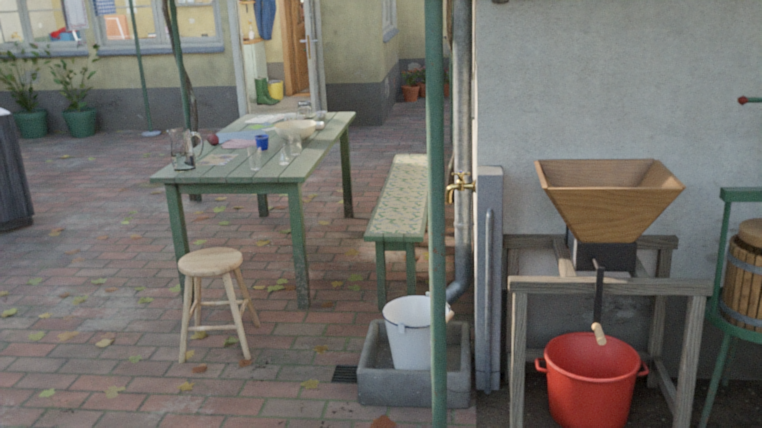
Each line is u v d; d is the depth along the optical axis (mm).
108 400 2915
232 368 3114
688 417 2416
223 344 3317
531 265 2808
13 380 3095
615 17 2448
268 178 3353
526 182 2692
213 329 3152
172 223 3556
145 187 5923
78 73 8124
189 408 2836
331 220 4932
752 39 2419
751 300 2333
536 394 2829
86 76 8124
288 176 3339
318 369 3076
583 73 2527
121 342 3382
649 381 2831
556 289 2311
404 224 3528
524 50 2524
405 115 8411
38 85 8236
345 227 4784
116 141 7699
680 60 2471
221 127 8138
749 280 2322
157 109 8158
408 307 3022
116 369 3147
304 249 3532
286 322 3506
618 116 2564
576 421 2562
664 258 2645
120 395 2947
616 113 2561
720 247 2383
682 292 2261
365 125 7920
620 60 2496
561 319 2874
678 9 2415
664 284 2259
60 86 8206
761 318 2328
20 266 4358
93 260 4403
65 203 5582
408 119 8177
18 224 5071
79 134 7951
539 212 2727
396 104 9132
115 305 3774
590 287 2294
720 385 2835
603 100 2551
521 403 2478
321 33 7610
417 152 6675
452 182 5137
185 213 5216
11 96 8326
